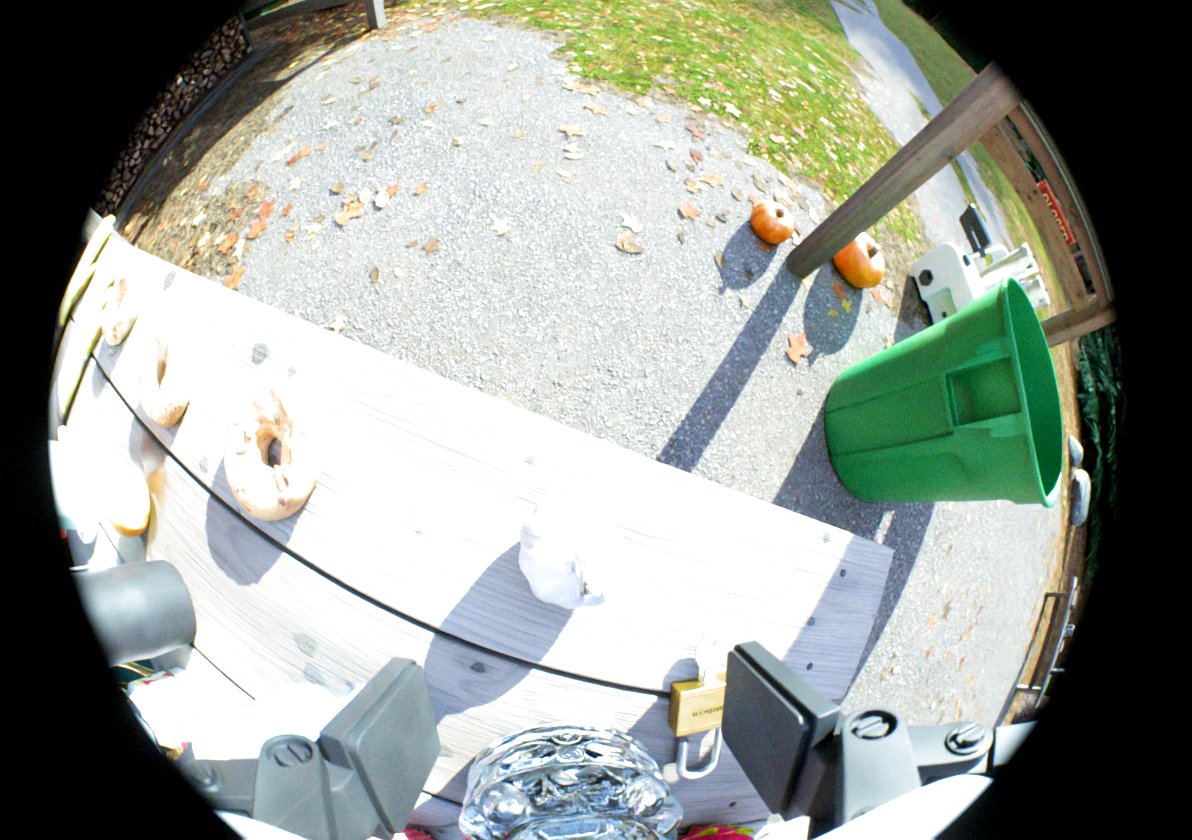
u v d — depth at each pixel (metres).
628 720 0.202
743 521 0.238
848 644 0.235
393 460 0.211
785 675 0.059
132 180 0.776
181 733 0.080
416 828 0.151
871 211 0.837
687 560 0.228
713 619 0.223
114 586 0.078
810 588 0.238
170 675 0.114
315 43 1.219
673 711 0.199
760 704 0.059
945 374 0.608
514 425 0.226
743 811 0.193
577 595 0.175
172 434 0.177
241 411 0.172
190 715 0.104
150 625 0.098
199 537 0.171
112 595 0.072
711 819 0.189
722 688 0.198
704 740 0.205
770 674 0.061
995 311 0.494
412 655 0.191
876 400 0.926
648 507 0.230
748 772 0.056
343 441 0.207
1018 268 0.937
